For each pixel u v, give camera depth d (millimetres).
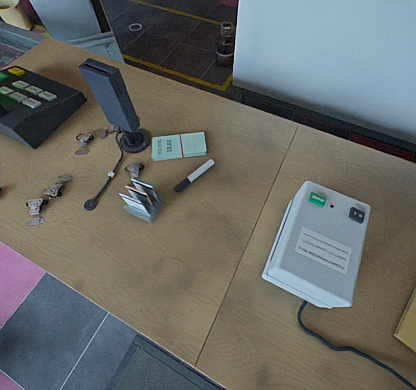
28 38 922
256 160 634
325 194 443
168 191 589
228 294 475
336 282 368
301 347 431
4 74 714
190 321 452
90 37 1286
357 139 1881
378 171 614
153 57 2419
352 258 386
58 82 733
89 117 714
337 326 447
